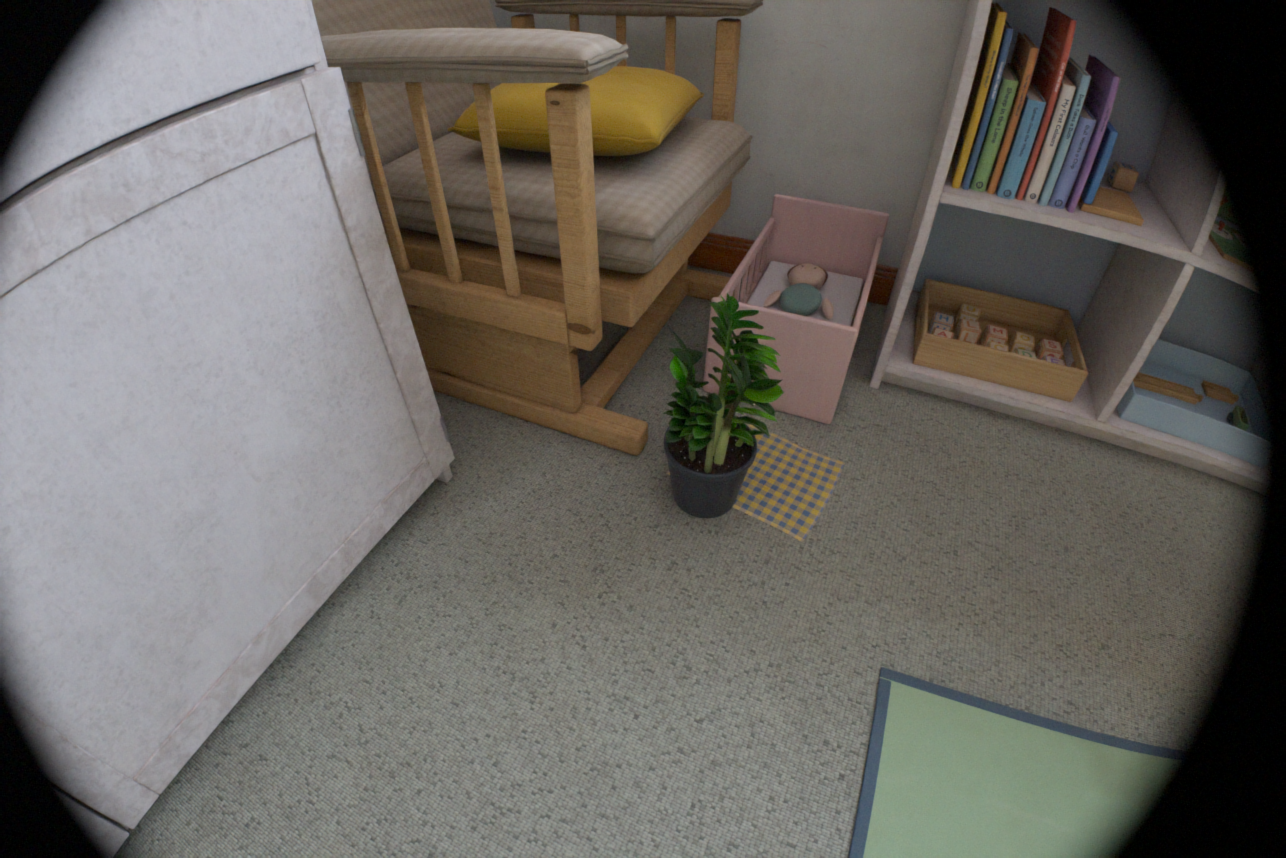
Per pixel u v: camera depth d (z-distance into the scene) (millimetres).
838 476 960
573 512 926
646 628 776
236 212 505
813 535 876
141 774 538
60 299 387
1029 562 818
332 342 657
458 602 814
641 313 903
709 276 1371
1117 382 899
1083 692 667
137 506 491
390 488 824
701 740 667
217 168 471
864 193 1223
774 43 1111
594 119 815
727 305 679
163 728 562
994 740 635
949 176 900
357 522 780
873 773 621
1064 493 909
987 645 729
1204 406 960
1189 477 915
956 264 1196
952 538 859
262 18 462
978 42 702
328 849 583
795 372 1011
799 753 649
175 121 442
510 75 601
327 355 656
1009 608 766
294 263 580
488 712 699
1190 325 1021
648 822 603
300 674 737
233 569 610
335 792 628
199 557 566
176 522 532
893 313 1012
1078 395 1001
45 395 394
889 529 878
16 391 372
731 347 712
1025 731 638
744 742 662
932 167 939
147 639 527
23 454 387
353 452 737
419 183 909
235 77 461
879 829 578
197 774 636
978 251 1157
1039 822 560
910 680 699
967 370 1040
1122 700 651
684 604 800
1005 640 732
